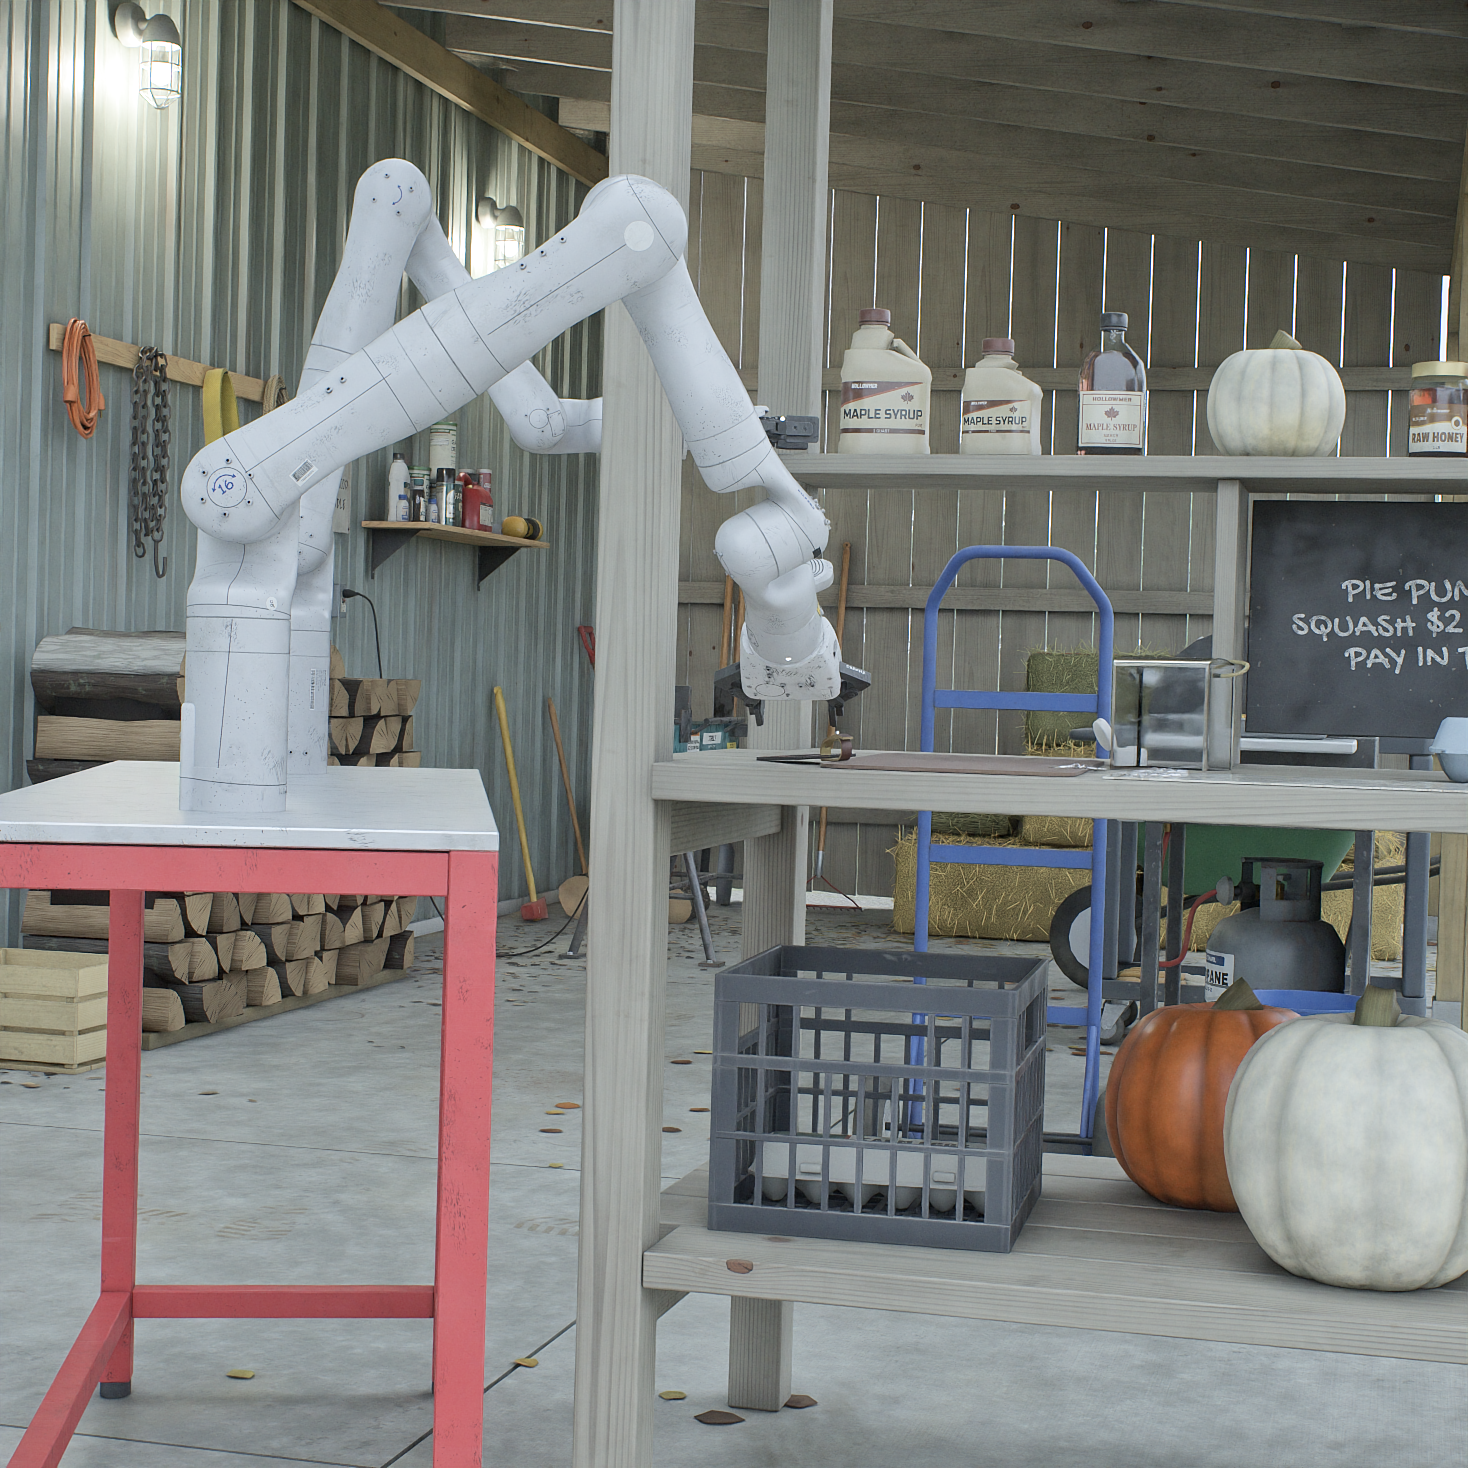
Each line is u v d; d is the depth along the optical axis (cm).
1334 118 743.1
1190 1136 288.2
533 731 1009.7
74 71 648.4
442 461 864.7
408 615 878.2
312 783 280.9
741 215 1068.4
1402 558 311.1
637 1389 265.1
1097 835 482.9
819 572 251.5
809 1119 546.0
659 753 264.9
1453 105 734.5
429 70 864.7
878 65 777.7
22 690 634.6
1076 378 1029.4
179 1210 437.7
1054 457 300.5
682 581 1077.0
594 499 1075.3
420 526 826.2
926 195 1020.9
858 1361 353.9
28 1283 383.9
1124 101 819.0
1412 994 646.1
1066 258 1033.8
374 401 221.3
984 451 309.1
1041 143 887.0
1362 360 1004.3
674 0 262.0
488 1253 412.5
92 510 665.2
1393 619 311.5
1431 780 277.9
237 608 223.0
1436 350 997.2
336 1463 302.2
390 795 260.2
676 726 843.1
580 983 770.9
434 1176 473.3
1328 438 299.6
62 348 640.0
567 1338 361.5
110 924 324.0
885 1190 284.9
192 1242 414.0
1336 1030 257.6
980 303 1043.1
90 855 203.5
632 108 263.2
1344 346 1006.0
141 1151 488.9
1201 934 915.2
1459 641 309.5
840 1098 574.4
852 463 306.7
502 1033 660.7
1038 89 826.0
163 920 617.3
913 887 943.1
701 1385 339.7
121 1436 310.0
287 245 774.1
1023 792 251.9
